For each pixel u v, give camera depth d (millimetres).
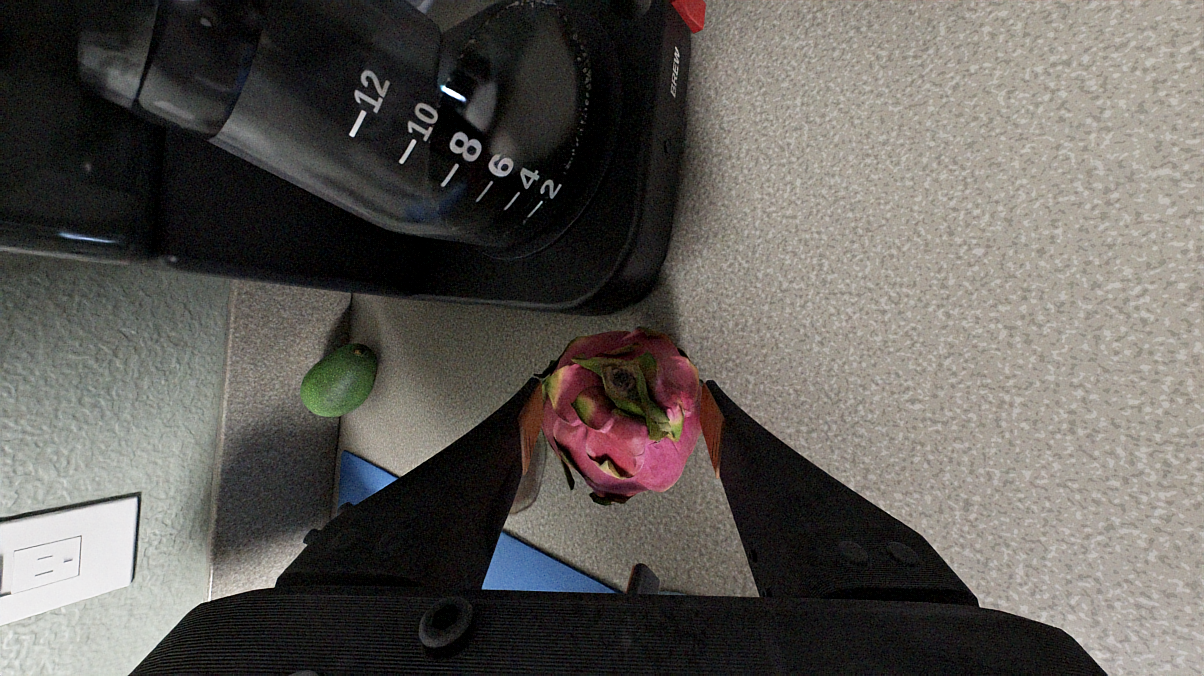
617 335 166
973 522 147
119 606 332
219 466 362
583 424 136
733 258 202
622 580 231
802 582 66
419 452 353
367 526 71
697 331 212
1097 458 131
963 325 151
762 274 194
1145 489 125
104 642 328
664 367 134
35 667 299
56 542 298
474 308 318
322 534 70
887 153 167
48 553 295
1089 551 131
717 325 206
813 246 182
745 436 104
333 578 63
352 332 437
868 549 67
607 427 123
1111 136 132
